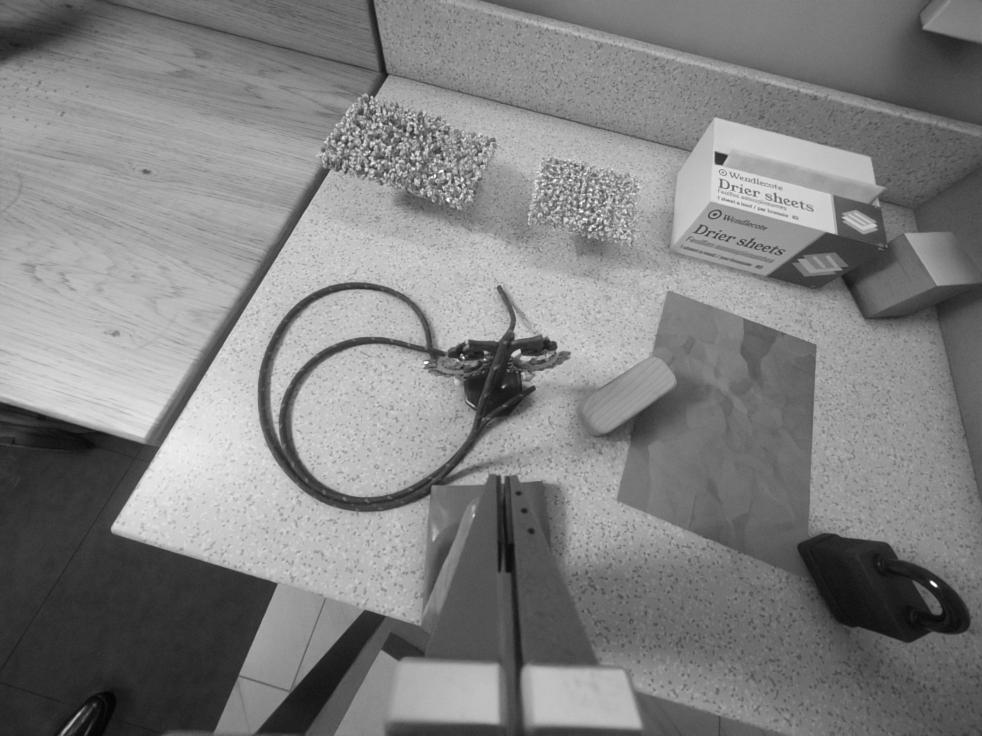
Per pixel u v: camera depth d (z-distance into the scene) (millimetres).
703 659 261
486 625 81
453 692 66
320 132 421
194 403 299
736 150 336
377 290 351
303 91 444
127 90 422
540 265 376
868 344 371
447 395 318
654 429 319
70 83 420
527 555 100
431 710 63
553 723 62
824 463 321
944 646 275
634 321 360
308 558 265
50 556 1006
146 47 452
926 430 340
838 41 343
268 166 397
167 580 1006
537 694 66
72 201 362
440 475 283
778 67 372
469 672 69
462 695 65
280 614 997
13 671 913
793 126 401
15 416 914
